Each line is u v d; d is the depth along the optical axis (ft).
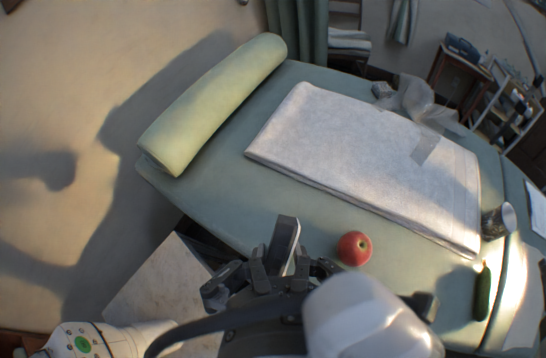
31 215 1.091
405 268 1.065
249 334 0.241
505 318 0.503
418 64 4.206
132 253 2.811
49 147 1.171
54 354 0.249
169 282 1.412
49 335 1.117
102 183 1.959
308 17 2.562
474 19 1.771
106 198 2.079
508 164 1.159
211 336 1.172
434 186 1.226
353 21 4.377
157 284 1.411
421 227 1.121
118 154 2.040
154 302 1.333
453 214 1.087
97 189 1.913
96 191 1.907
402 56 4.371
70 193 1.563
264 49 1.850
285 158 1.532
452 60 2.741
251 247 1.323
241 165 1.652
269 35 1.950
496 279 0.747
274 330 0.238
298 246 0.700
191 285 1.386
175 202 1.625
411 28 3.295
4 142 0.635
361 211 1.317
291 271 1.208
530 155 2.218
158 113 2.333
